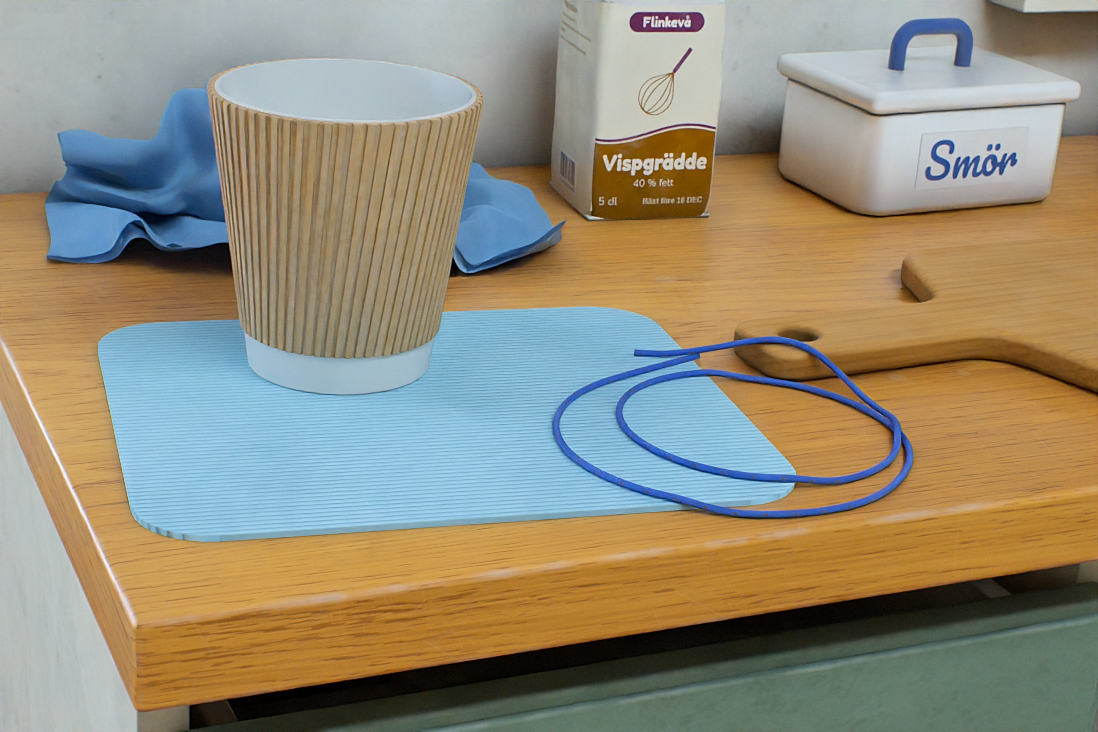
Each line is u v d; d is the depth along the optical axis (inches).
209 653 23.49
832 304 35.22
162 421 28.23
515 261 36.34
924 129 40.03
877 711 29.59
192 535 24.97
